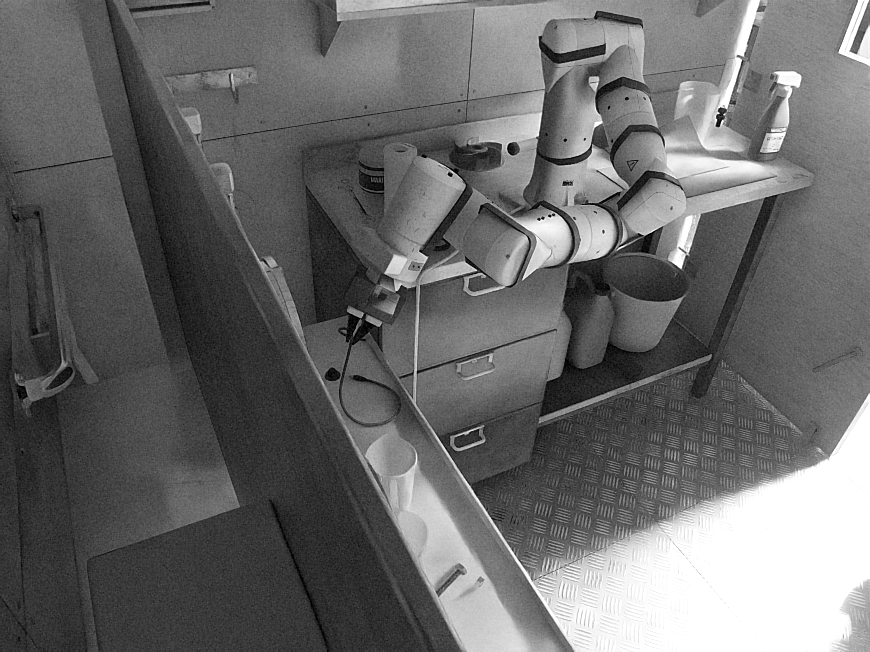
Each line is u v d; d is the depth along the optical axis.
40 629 0.758
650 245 2.538
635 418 2.430
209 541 0.477
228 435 0.780
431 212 1.093
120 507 1.021
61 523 1.037
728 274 2.540
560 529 2.060
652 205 1.291
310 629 0.432
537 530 2.055
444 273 1.492
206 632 0.427
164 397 1.201
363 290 1.161
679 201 1.306
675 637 1.809
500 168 1.850
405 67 1.750
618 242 1.280
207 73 1.533
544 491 2.168
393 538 0.228
